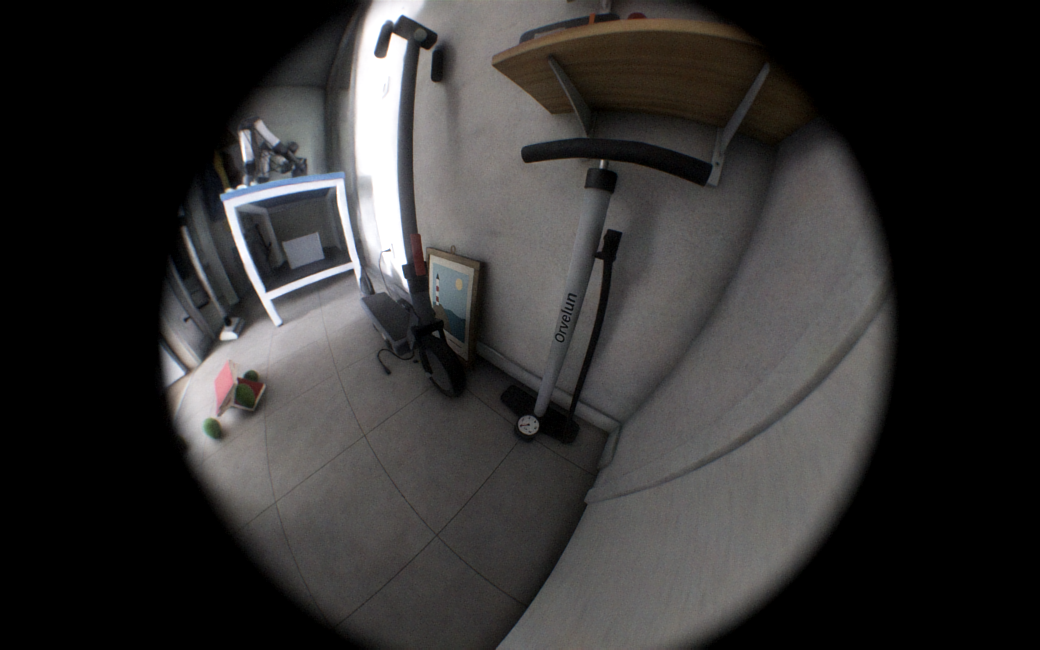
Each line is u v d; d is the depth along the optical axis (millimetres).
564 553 218
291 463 219
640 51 56
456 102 278
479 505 301
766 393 80
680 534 81
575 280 260
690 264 225
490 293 515
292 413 319
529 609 126
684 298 251
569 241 325
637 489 192
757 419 78
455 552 211
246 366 342
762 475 54
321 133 1066
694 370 224
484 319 587
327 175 526
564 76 112
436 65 209
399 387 516
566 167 260
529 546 241
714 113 89
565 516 297
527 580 182
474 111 275
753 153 100
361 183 881
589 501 305
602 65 87
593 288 341
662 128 154
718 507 70
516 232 379
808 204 53
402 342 516
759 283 128
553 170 274
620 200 243
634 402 395
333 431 338
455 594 142
